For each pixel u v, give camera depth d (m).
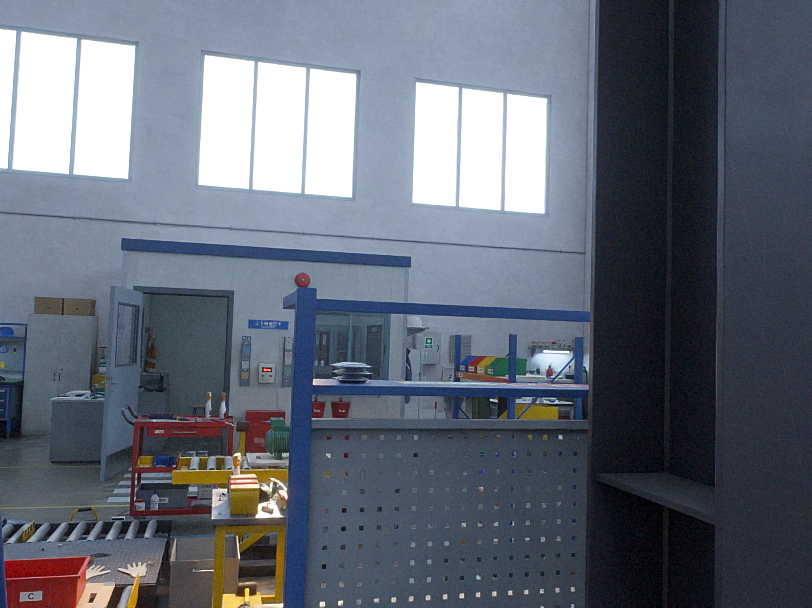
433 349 12.365
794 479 1.034
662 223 1.417
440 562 1.537
